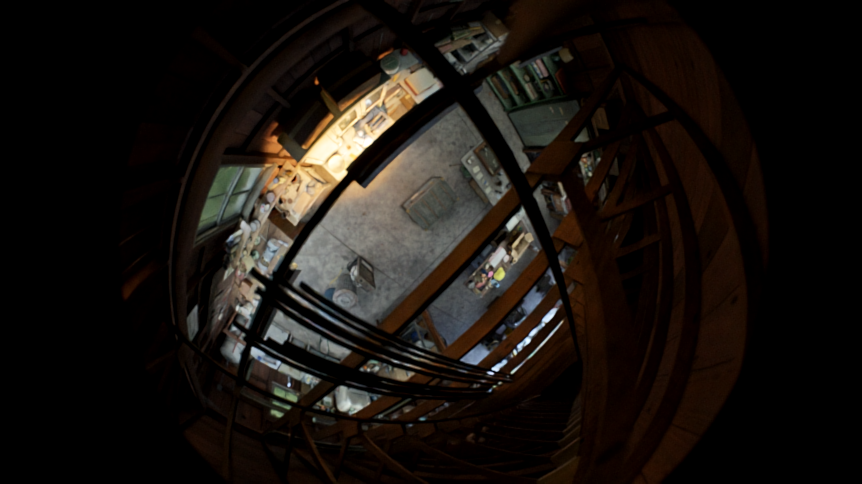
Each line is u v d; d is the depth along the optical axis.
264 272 1.891
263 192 1.522
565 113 2.291
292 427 0.664
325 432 1.123
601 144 0.684
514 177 0.762
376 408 1.146
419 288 0.921
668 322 0.580
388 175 3.061
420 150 3.119
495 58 0.460
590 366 0.901
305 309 0.571
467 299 4.904
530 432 1.632
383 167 1.118
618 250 1.271
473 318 5.336
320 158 1.605
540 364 2.424
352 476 0.869
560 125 2.598
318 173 2.547
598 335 0.665
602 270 0.408
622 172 1.613
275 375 2.267
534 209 0.880
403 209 3.387
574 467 0.346
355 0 0.227
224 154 0.475
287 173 1.406
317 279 3.114
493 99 3.235
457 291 4.643
